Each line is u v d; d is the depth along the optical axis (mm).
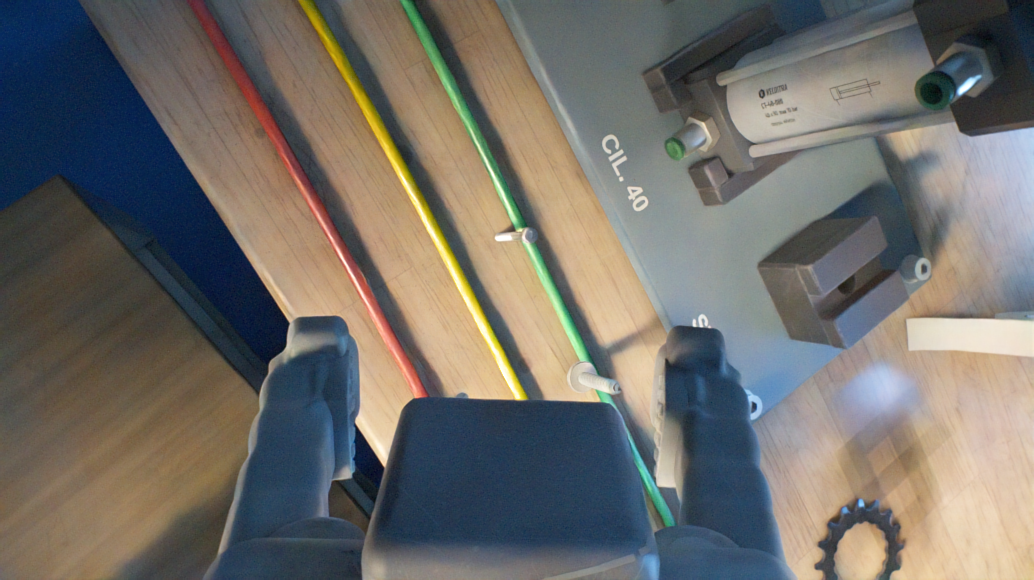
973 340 465
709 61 383
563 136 380
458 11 357
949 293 486
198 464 456
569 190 383
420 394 353
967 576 505
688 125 377
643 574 81
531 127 373
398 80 348
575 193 384
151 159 1122
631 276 398
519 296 375
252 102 320
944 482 493
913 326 473
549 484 91
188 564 457
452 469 94
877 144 444
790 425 443
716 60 371
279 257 332
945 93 238
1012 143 500
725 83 361
